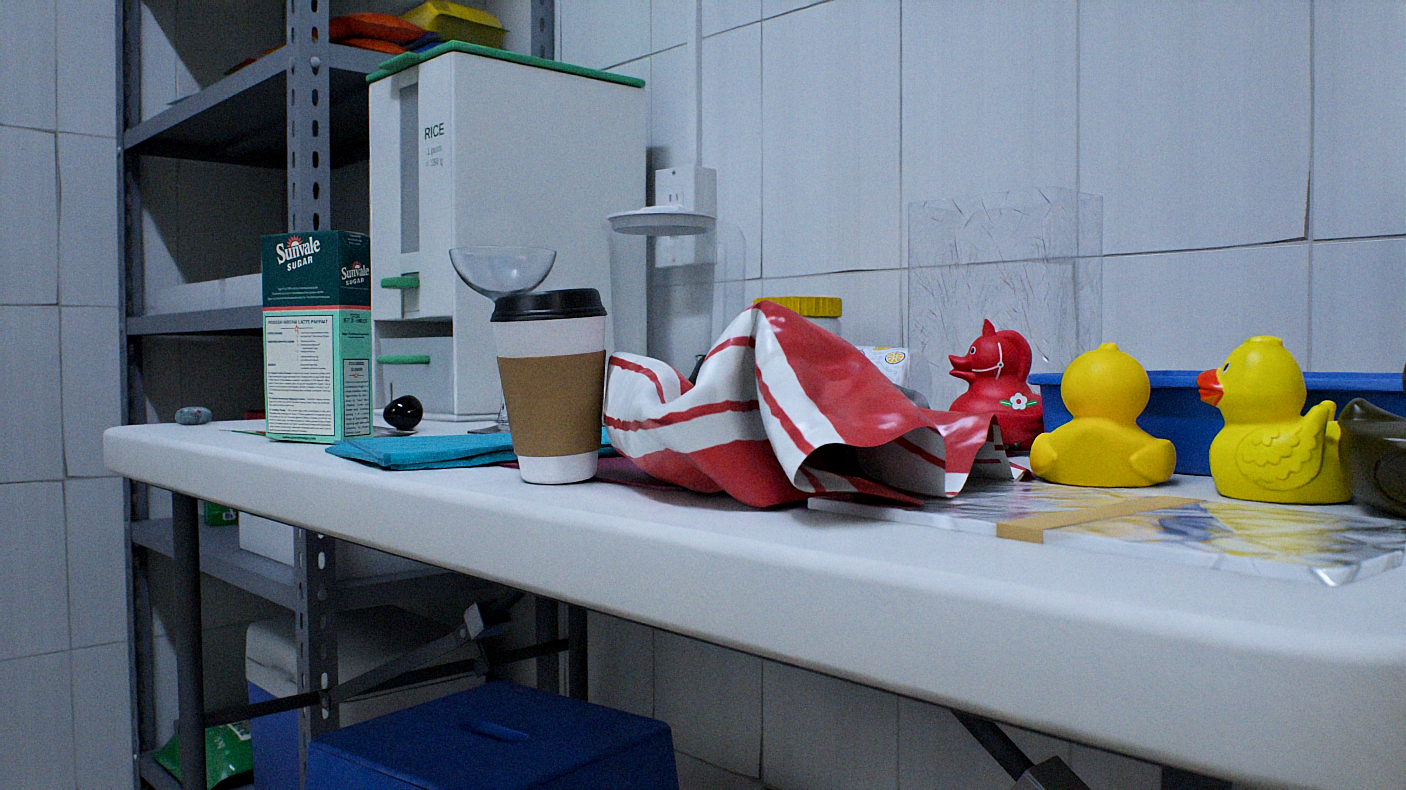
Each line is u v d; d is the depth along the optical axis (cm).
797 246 125.5
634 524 49.1
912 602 37.7
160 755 191.5
